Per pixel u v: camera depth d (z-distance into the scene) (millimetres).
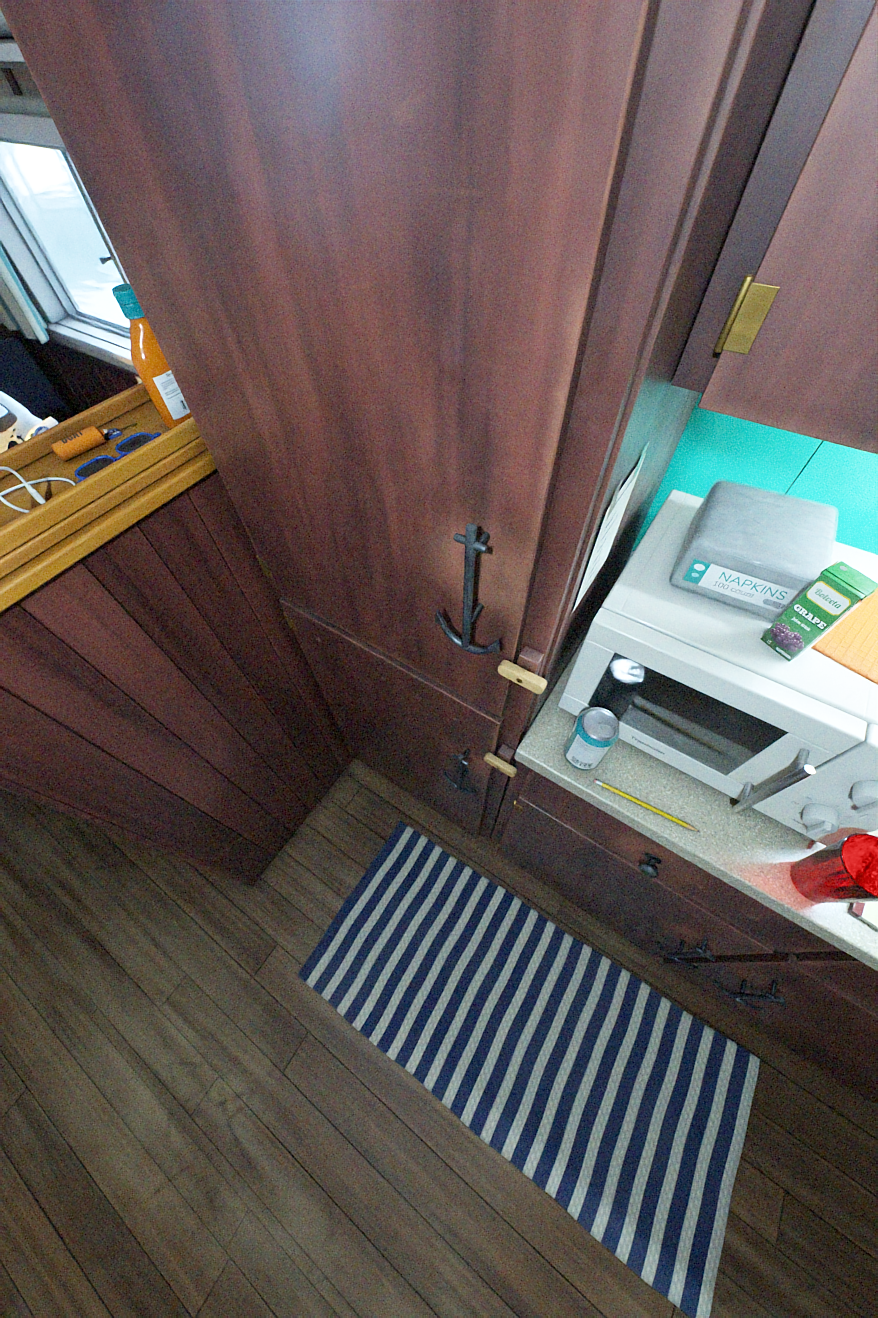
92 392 1843
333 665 1044
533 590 519
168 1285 1046
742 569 563
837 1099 1186
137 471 627
